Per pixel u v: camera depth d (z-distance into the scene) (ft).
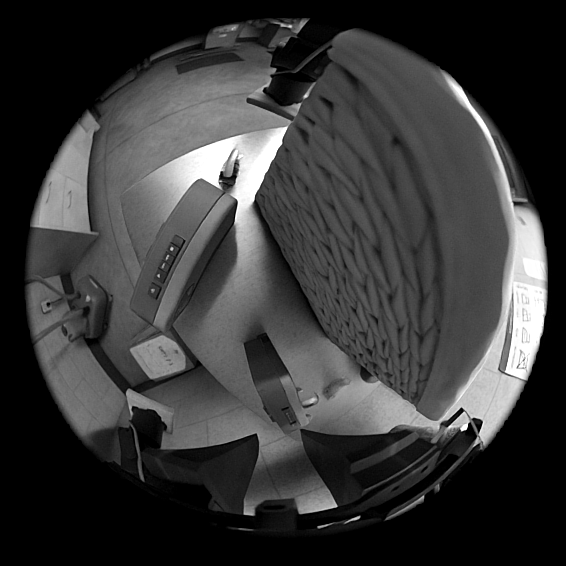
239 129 2.805
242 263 0.625
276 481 0.581
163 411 0.499
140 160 2.081
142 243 0.472
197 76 1.662
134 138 1.764
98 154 1.241
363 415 0.978
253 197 0.603
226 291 0.617
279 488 0.501
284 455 0.852
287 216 0.436
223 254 0.596
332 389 0.846
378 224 0.190
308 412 0.871
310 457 0.184
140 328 2.665
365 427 0.858
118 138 1.460
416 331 0.221
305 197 0.300
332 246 0.323
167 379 2.616
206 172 0.521
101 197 1.794
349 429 0.911
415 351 0.230
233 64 1.862
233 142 0.530
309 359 0.794
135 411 0.396
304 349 0.774
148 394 2.169
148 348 2.148
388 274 0.218
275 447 0.958
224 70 1.903
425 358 0.204
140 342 2.091
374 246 0.229
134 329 2.601
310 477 0.572
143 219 0.458
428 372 0.210
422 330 0.197
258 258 0.644
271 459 0.830
